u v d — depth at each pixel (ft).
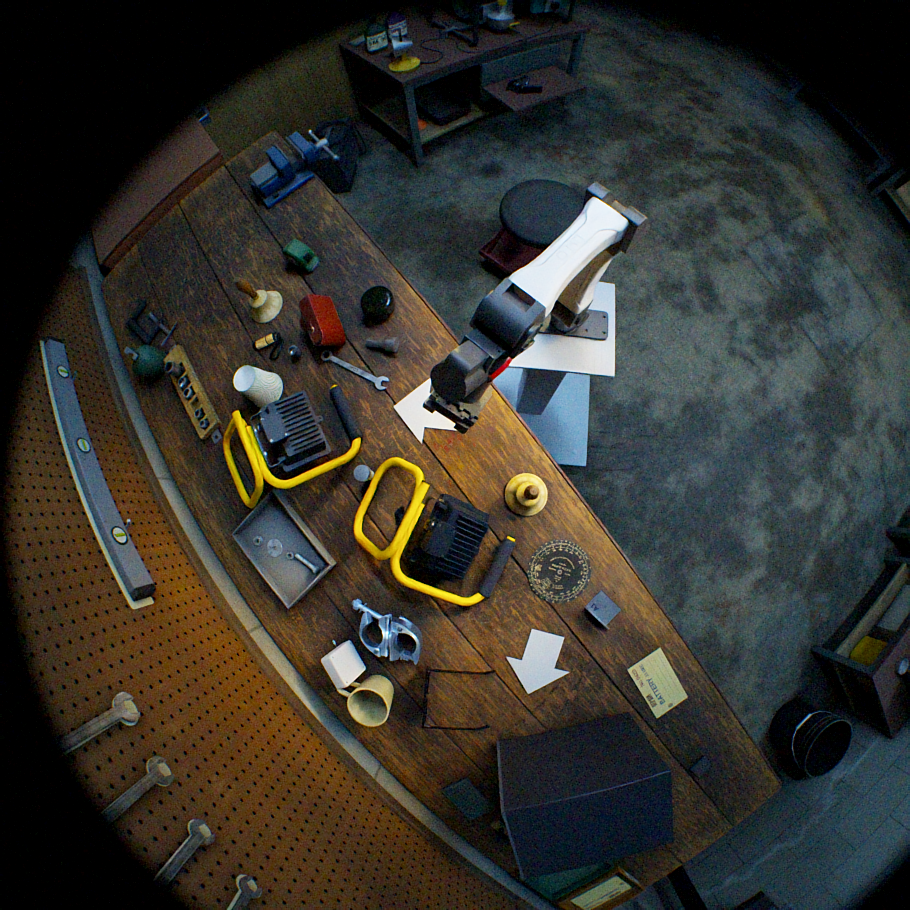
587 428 5.959
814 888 3.621
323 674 2.902
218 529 2.831
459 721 2.975
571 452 5.946
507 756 2.718
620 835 2.166
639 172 6.042
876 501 6.424
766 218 6.231
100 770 0.917
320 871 1.562
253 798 1.601
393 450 2.927
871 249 6.458
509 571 2.992
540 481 2.966
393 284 2.907
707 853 5.641
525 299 1.885
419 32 3.726
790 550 6.270
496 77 4.439
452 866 2.488
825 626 6.355
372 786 2.515
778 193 6.262
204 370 2.799
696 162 6.125
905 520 6.502
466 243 5.853
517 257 5.570
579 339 3.207
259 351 2.865
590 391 6.005
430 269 5.821
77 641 1.182
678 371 6.098
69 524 1.452
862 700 5.836
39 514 1.245
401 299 2.914
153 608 1.829
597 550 3.032
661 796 2.179
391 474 2.928
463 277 5.858
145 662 1.546
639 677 3.058
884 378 6.442
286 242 2.831
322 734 2.495
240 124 4.039
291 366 2.862
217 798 1.398
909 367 6.515
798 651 6.315
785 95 6.345
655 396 6.074
